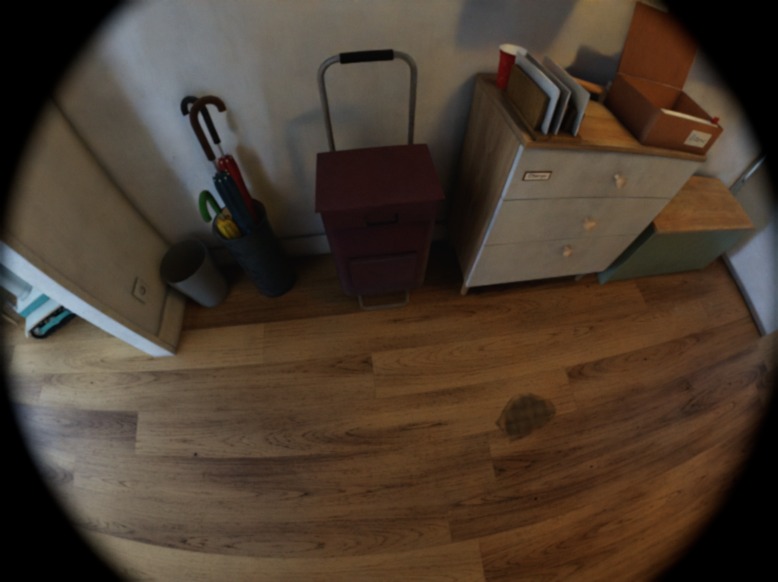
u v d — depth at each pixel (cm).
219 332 128.8
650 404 109.6
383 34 68.2
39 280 60.9
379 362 122.6
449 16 64.9
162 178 95.5
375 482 100.5
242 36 62.2
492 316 132.0
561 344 125.0
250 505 95.0
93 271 80.5
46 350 120.8
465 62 77.0
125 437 103.6
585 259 112.5
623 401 111.3
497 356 123.2
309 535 90.8
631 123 64.9
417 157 83.7
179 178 97.5
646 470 96.3
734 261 138.8
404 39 70.0
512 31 68.6
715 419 102.5
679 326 127.1
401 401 114.9
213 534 88.4
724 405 105.1
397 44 71.1
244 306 135.1
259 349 125.1
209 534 88.3
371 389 117.3
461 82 82.8
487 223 90.8
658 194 80.0
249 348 125.3
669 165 68.7
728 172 119.0
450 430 109.3
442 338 127.4
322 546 89.0
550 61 60.0
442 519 93.8
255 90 76.5
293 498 97.1
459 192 113.6
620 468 98.1
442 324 130.5
